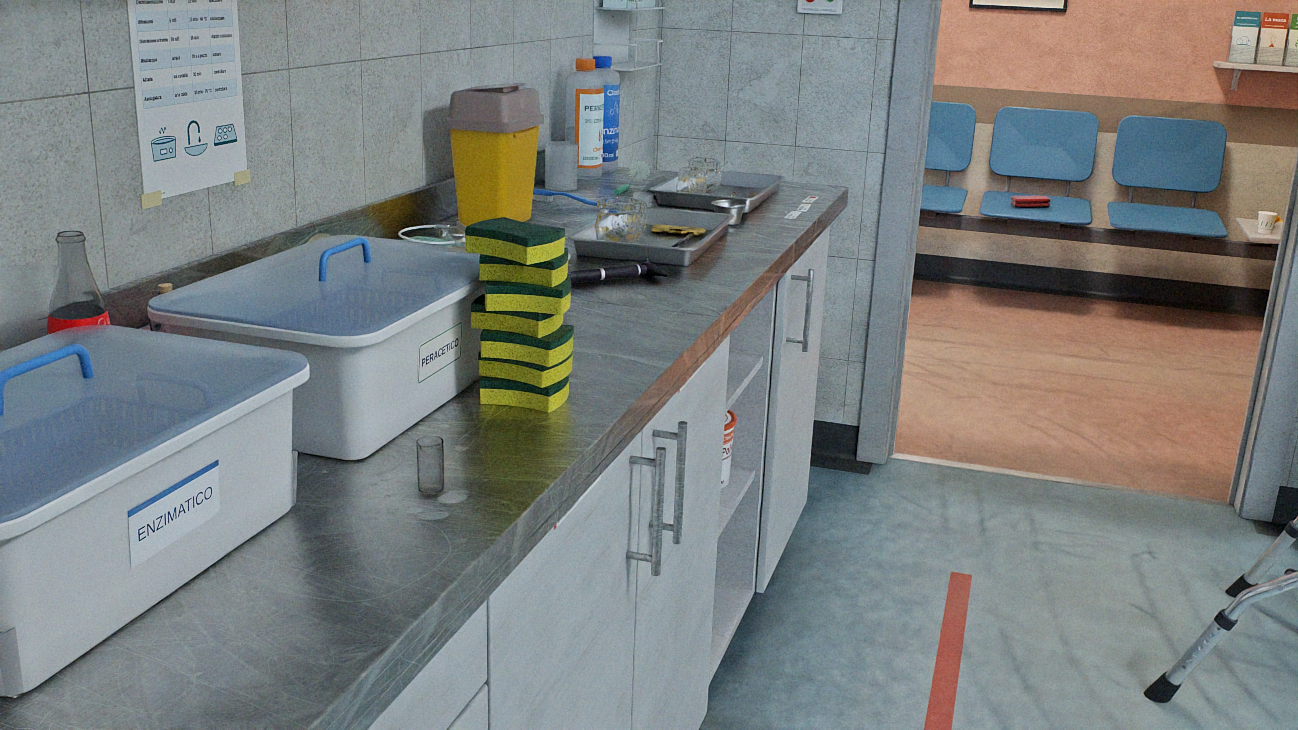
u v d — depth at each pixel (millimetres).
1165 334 4928
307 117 1780
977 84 5441
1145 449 3686
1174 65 5163
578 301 1701
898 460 3537
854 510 3195
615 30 3007
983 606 2724
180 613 858
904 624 2637
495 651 1109
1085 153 5288
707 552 1937
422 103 2111
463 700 1051
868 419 3475
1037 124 5341
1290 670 2498
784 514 2653
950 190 5417
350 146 1904
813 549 2970
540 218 2251
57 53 1304
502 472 1119
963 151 5442
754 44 3281
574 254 1978
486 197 2107
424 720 978
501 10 2369
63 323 1066
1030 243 5567
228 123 1601
